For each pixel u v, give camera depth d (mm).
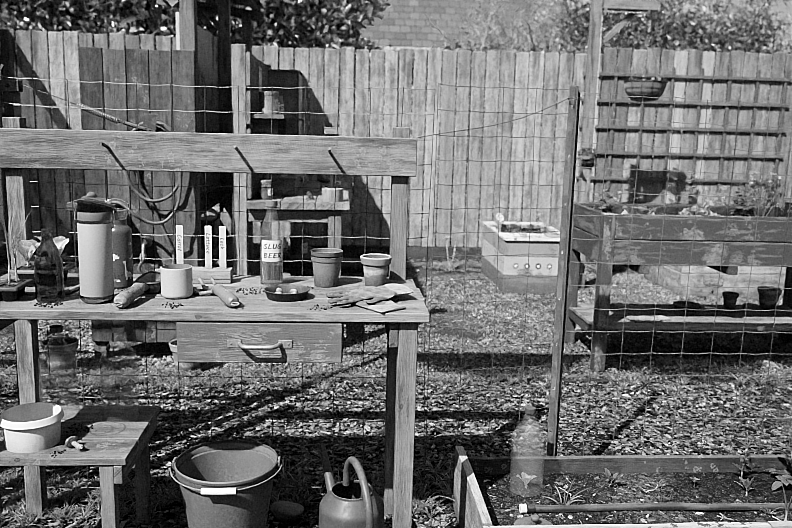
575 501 2356
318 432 3065
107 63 3657
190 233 3823
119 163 2184
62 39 6331
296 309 1926
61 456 1964
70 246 6626
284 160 2214
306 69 6501
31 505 2365
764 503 2320
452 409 3351
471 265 6722
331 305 1977
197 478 2299
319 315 1901
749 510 2322
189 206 3800
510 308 5235
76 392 3439
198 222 3839
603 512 2284
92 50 3642
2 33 6291
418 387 3635
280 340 1906
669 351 4333
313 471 2747
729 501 2377
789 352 4381
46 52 6340
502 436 3084
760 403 3543
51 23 7209
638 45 7474
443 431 3119
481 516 2051
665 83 5589
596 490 2425
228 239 5023
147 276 2122
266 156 2208
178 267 2055
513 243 5652
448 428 3152
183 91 3703
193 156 2195
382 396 3497
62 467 2715
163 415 3195
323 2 7523
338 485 2183
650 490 2425
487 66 6597
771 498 2400
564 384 3709
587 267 6861
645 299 5638
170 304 1933
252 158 2207
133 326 3886
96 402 3343
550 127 6727
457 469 2454
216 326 1891
